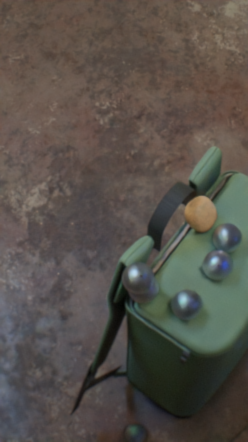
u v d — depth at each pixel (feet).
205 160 3.552
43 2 6.522
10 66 6.122
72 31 6.339
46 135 5.754
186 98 5.968
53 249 5.222
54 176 5.554
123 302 3.502
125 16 6.441
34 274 5.111
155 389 4.201
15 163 5.610
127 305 3.390
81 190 5.492
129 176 5.565
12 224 5.324
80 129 5.790
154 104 5.931
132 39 6.298
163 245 5.255
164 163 5.632
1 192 5.468
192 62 6.172
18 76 6.066
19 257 5.181
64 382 4.679
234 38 6.325
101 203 5.435
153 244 3.385
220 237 3.405
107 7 6.497
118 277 3.308
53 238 5.270
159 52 6.225
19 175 5.552
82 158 5.645
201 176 3.522
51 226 5.322
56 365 4.744
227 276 3.405
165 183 5.536
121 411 4.575
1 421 4.511
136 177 5.561
